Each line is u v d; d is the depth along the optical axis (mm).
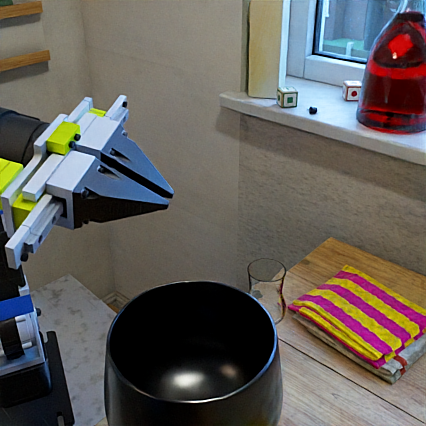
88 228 1687
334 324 820
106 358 534
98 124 433
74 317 1001
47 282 1633
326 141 1044
